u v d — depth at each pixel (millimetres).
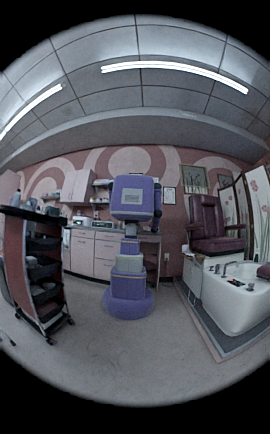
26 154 1905
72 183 1777
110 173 2080
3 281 283
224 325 316
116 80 947
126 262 944
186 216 1825
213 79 653
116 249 1437
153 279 1644
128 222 1105
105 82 956
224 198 1675
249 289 309
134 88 1133
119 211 991
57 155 2351
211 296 590
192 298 888
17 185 2296
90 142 2090
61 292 540
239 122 1278
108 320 646
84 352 235
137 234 1463
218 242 903
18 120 946
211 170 1978
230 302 374
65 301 521
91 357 210
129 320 685
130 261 947
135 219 1058
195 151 2091
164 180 1981
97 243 1467
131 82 1010
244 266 722
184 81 880
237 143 1575
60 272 573
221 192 1746
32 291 340
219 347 187
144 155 2121
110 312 730
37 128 1506
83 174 1796
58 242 617
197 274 1017
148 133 1887
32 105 799
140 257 962
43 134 1678
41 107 1010
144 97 1322
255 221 910
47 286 475
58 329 348
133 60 581
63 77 598
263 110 632
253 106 721
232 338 208
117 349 332
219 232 1316
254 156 1692
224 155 2049
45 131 1700
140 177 1072
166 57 488
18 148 1813
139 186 1045
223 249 870
